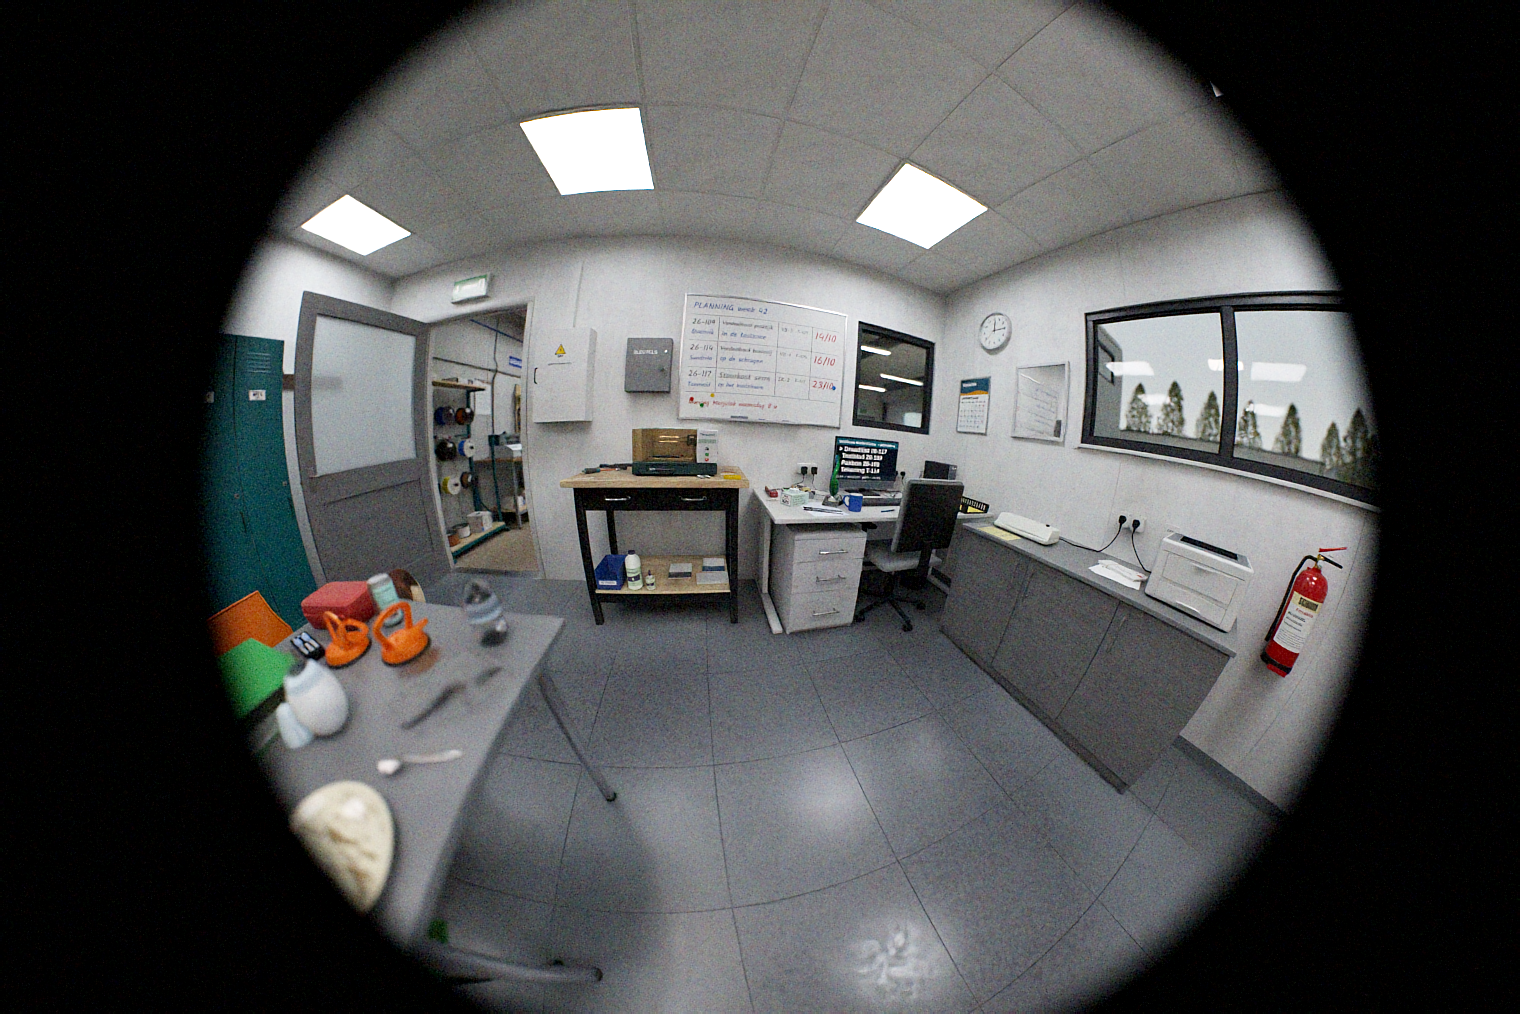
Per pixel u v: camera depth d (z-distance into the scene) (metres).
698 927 0.294
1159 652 0.495
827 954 0.242
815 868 0.490
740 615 1.821
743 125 0.700
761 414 2.023
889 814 0.652
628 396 1.772
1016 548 1.178
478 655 0.353
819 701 1.180
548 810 0.495
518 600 1.546
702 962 0.203
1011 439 1.713
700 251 1.625
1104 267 0.834
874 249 1.665
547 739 0.747
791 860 0.515
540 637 0.456
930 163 0.807
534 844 0.371
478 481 2.483
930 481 1.489
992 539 1.324
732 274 1.727
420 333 1.067
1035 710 0.957
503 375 2.787
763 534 1.961
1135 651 0.582
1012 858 0.399
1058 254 1.072
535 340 1.480
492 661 0.355
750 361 1.911
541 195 0.858
